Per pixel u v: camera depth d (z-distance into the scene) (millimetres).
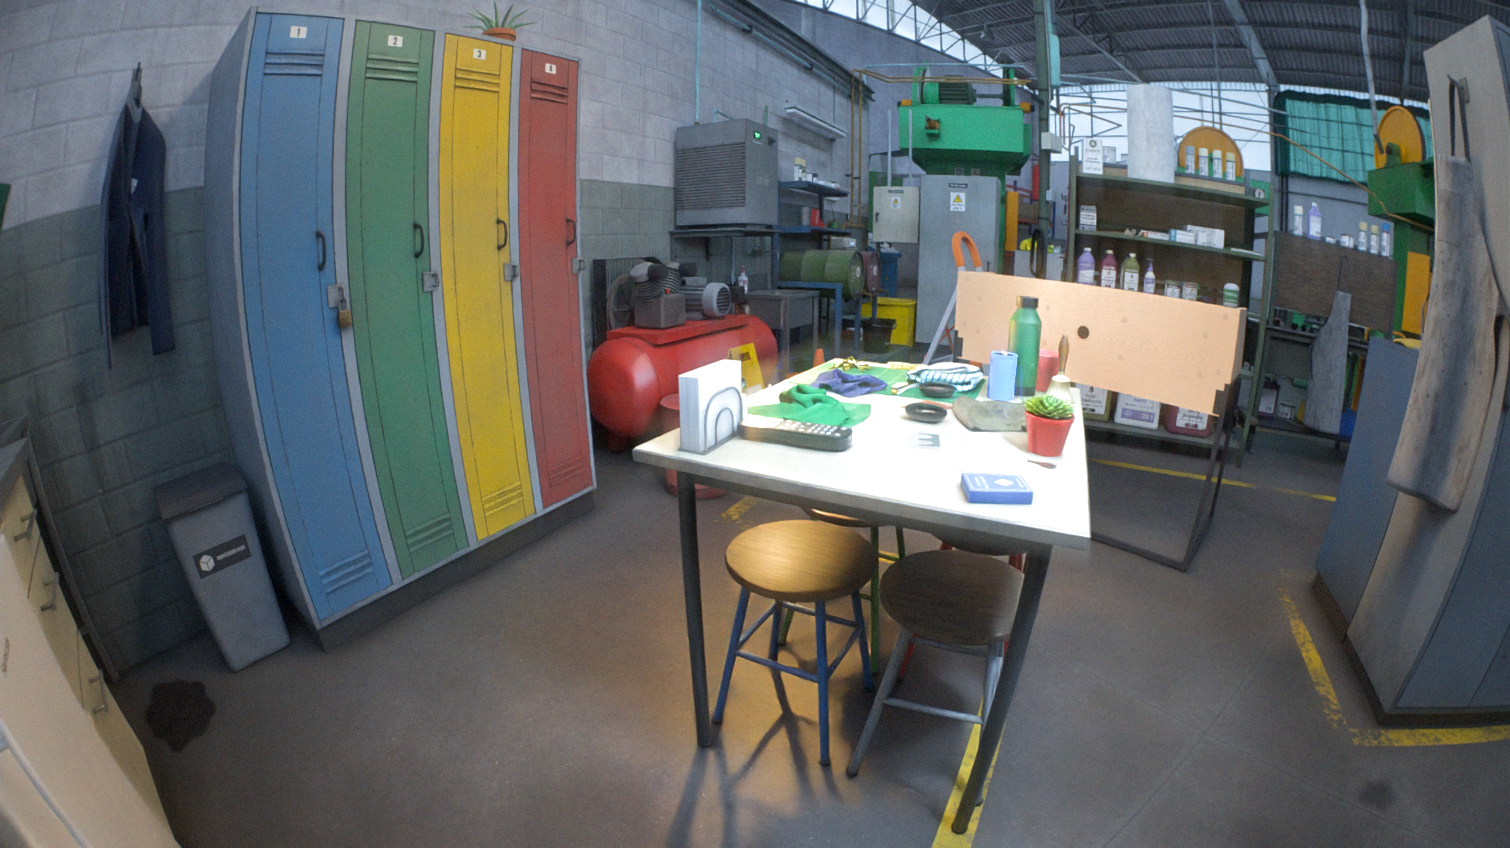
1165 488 2614
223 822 691
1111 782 1027
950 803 1045
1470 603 698
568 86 1873
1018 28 14737
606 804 1041
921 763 1165
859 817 1029
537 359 2026
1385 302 2338
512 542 2046
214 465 1288
